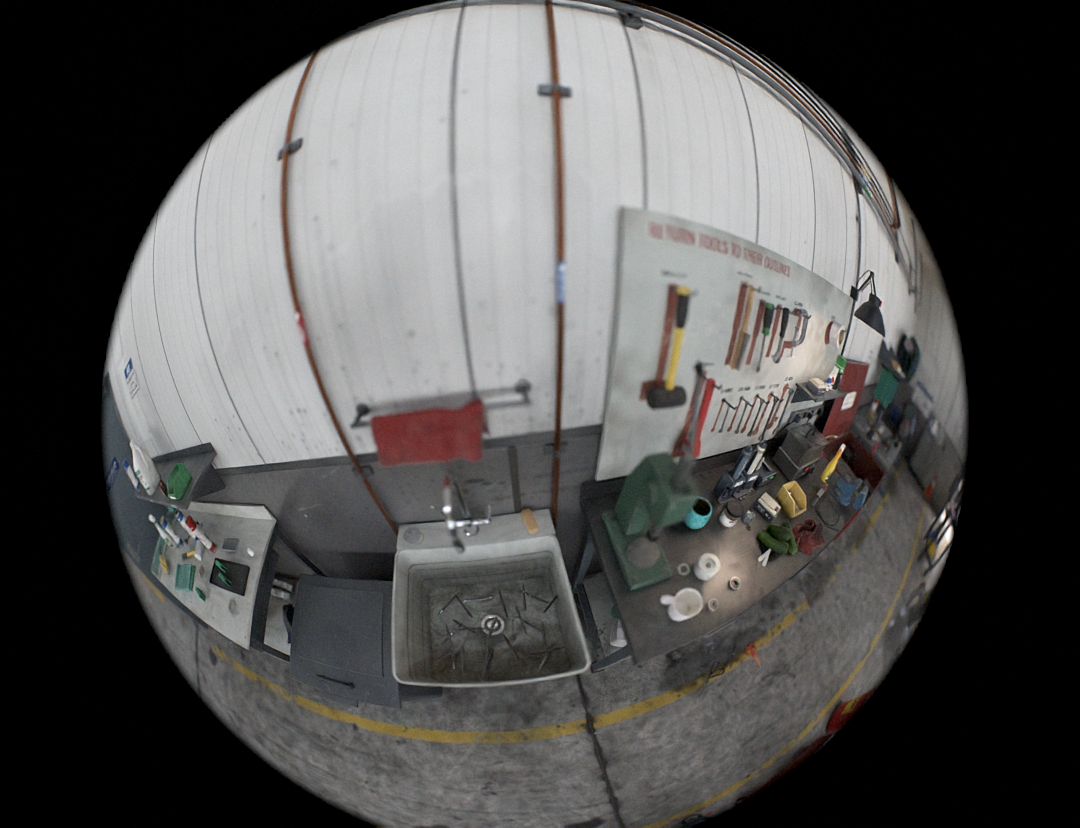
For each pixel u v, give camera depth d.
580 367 0.724
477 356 0.659
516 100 0.300
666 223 0.491
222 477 0.682
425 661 0.732
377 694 0.544
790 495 0.821
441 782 0.451
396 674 0.525
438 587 1.054
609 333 0.679
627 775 0.495
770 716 0.486
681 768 0.433
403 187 0.393
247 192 0.225
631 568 0.751
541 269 0.563
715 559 0.718
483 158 0.389
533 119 0.339
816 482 0.926
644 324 0.641
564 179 0.442
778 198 0.438
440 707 0.910
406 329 0.585
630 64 0.208
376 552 1.083
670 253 0.537
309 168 0.279
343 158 0.300
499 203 0.460
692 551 0.801
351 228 0.415
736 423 0.930
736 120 0.279
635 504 0.756
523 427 0.805
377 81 0.173
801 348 0.770
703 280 0.584
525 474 0.917
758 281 0.592
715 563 0.708
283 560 1.089
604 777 0.512
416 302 0.555
